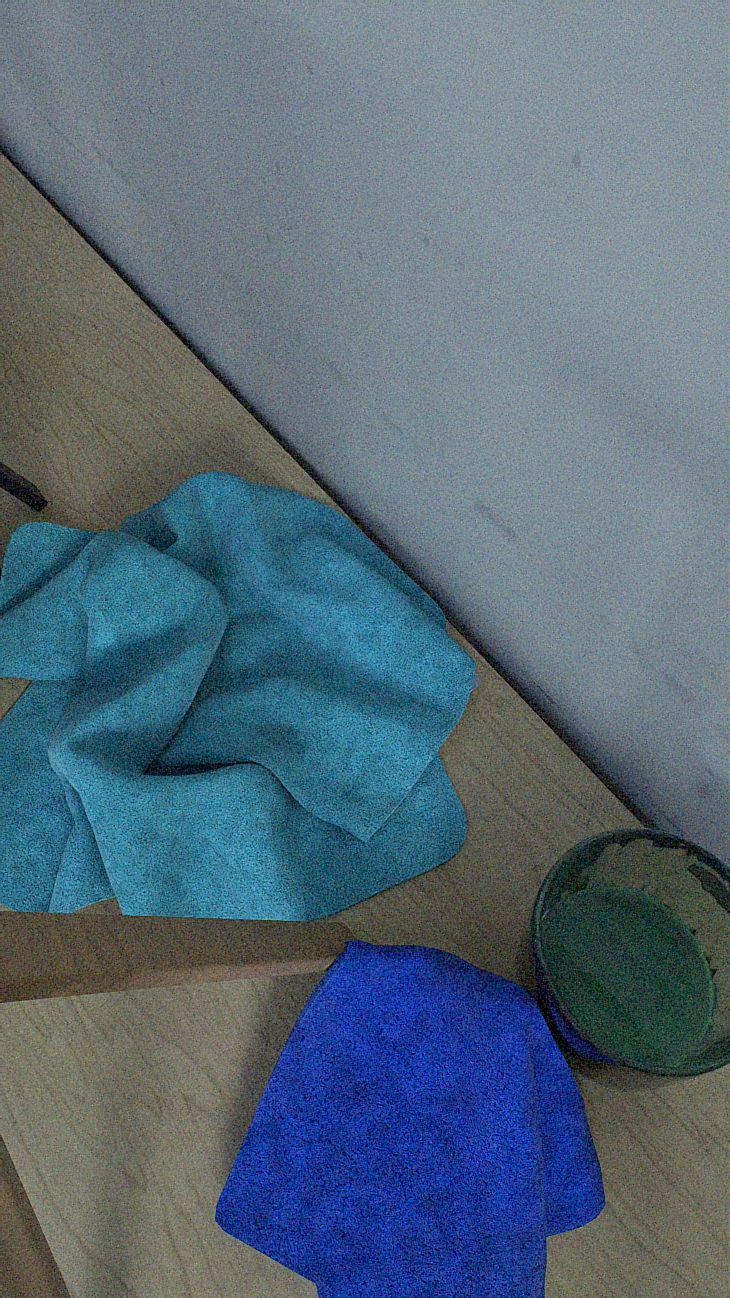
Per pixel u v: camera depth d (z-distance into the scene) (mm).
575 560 346
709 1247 303
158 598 410
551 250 270
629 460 290
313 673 428
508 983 309
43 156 660
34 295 606
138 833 345
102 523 489
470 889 373
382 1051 322
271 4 325
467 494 390
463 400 354
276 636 440
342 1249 292
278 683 408
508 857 380
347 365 423
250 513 451
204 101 406
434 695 414
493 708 421
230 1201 301
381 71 293
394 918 366
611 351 271
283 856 368
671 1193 311
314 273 403
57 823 388
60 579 435
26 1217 135
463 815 389
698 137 211
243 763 379
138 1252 303
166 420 535
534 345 300
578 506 326
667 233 232
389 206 328
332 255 381
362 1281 288
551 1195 302
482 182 280
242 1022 344
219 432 529
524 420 327
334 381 443
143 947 218
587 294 267
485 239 293
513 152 263
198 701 413
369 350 397
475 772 403
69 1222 308
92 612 401
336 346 422
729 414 246
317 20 308
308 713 401
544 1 227
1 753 407
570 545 344
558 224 262
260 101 366
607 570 332
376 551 473
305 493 500
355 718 398
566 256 266
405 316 358
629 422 281
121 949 209
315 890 369
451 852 379
